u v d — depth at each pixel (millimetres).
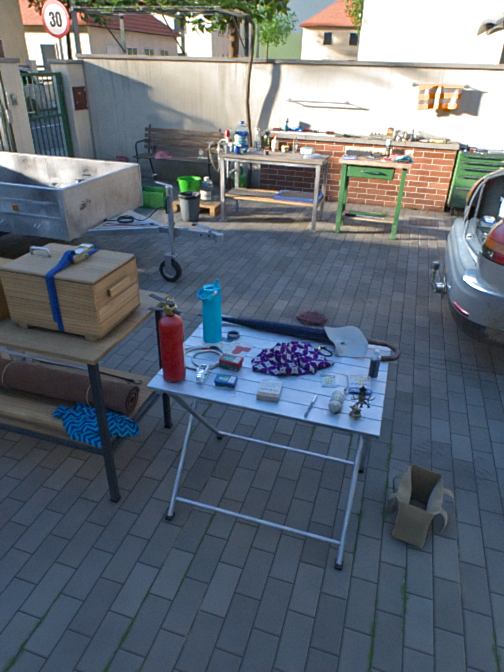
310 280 4312
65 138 7485
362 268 4600
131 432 2079
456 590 1781
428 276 4465
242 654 1570
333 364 1800
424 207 6516
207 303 1839
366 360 1847
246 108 6822
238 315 3679
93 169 4627
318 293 4071
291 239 5310
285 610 1700
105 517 2026
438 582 1807
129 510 2061
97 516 2030
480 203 3892
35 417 2055
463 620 1685
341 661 1559
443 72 6028
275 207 6479
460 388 2910
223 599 1729
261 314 3703
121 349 3205
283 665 1544
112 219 4185
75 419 2031
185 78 6994
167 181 7714
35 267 1766
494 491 2205
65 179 4772
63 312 1773
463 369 3095
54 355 1737
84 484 2181
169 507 2028
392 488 2205
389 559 1887
